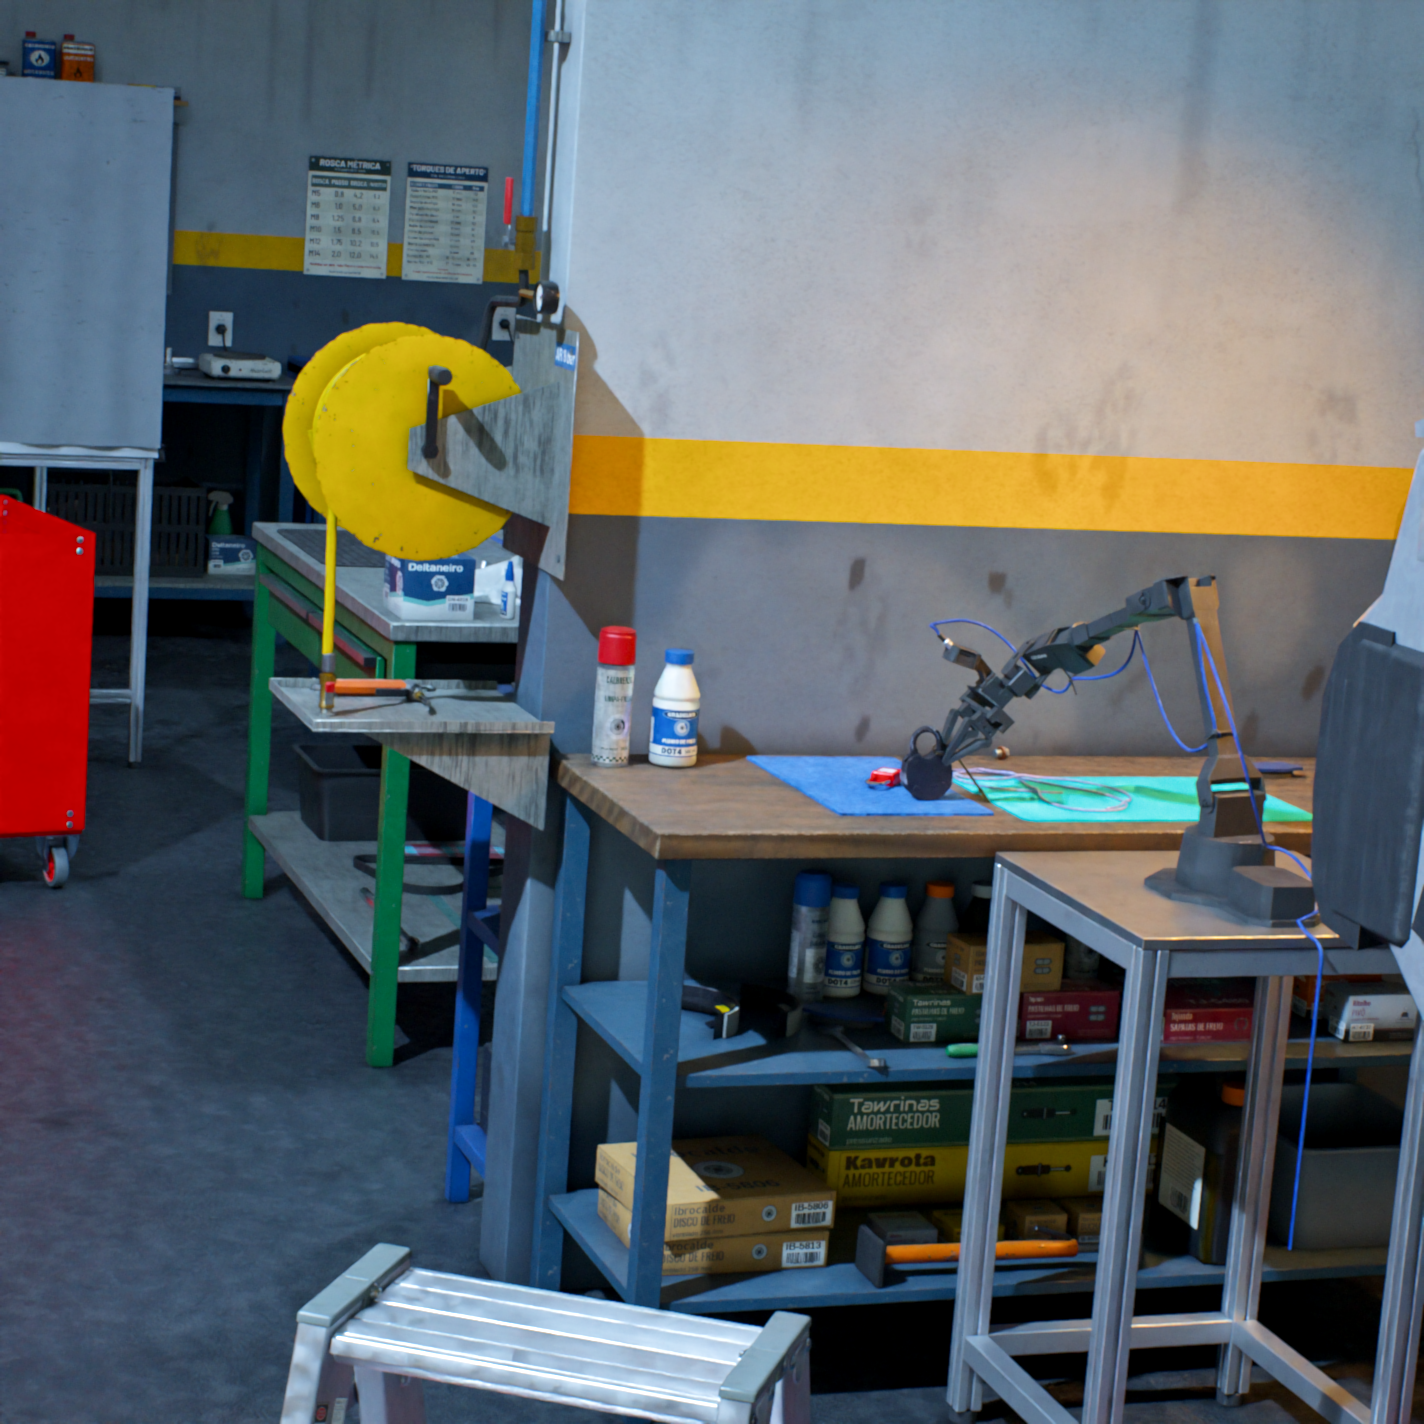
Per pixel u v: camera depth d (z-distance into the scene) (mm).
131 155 8401
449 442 4729
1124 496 5118
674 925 4431
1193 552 5177
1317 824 3269
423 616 6064
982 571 5062
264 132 11210
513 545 4999
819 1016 4809
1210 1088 4951
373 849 7129
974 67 4893
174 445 11321
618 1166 4792
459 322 11570
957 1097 5041
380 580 6540
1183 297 5083
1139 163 5013
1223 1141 4834
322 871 6888
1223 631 5224
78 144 8348
